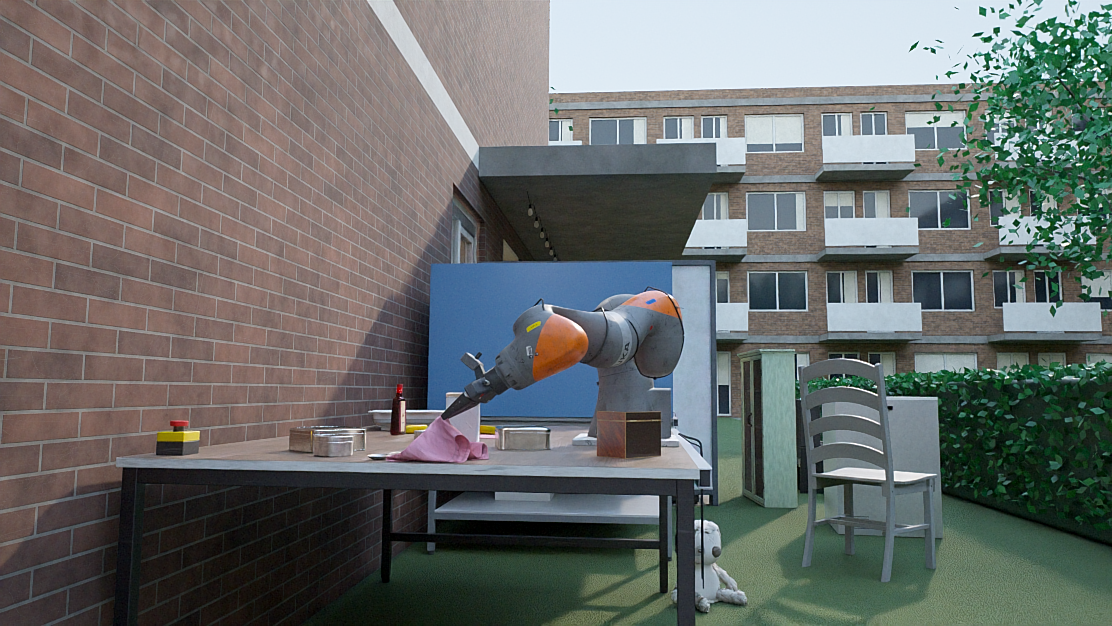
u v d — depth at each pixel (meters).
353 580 3.451
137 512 1.780
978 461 6.123
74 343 1.697
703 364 6.141
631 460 1.819
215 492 2.284
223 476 1.755
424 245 4.686
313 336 3.008
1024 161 13.297
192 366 2.163
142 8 1.937
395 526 4.087
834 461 4.967
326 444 1.838
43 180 1.606
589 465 1.688
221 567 2.317
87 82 1.738
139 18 1.925
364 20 3.600
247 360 2.479
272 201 2.657
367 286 3.643
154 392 1.987
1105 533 4.530
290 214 2.800
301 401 2.895
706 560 3.217
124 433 1.867
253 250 2.520
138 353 1.921
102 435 1.788
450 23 5.390
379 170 3.822
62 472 1.660
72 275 1.691
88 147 1.741
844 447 3.896
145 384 1.949
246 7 2.472
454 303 4.258
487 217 6.855
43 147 1.606
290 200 2.800
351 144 3.429
